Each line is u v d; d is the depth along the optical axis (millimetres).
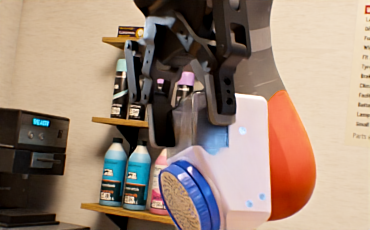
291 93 2190
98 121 2325
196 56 473
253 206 458
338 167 2090
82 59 2600
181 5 495
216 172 455
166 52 507
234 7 462
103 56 2556
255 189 462
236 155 464
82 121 2564
